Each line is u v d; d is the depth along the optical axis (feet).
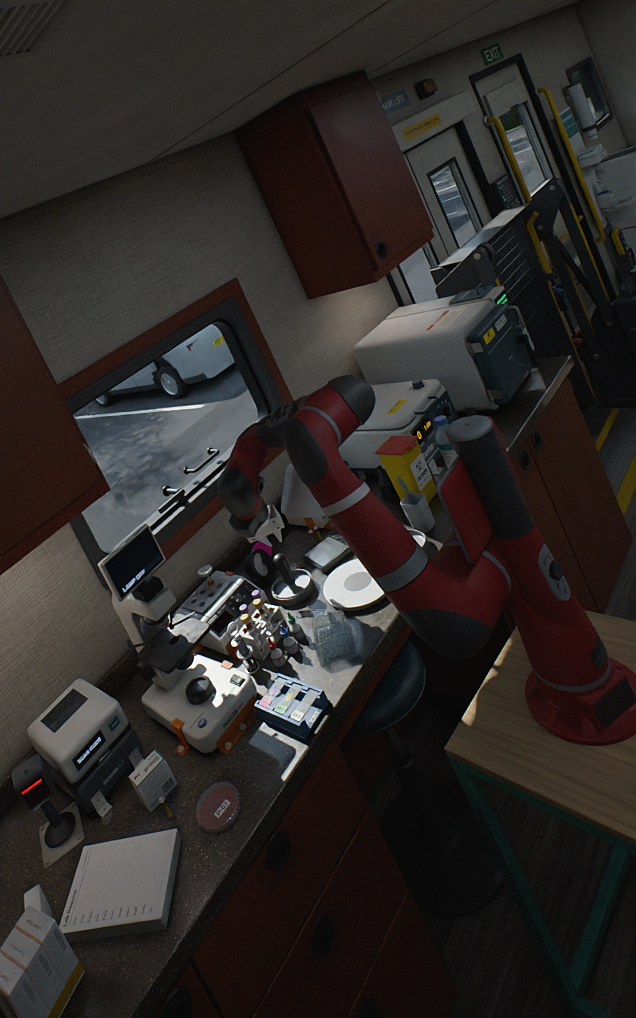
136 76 3.151
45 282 5.811
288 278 7.789
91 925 3.528
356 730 5.222
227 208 7.388
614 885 4.726
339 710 4.262
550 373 7.253
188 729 4.432
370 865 4.317
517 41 13.504
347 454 6.977
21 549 4.195
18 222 5.756
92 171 5.510
